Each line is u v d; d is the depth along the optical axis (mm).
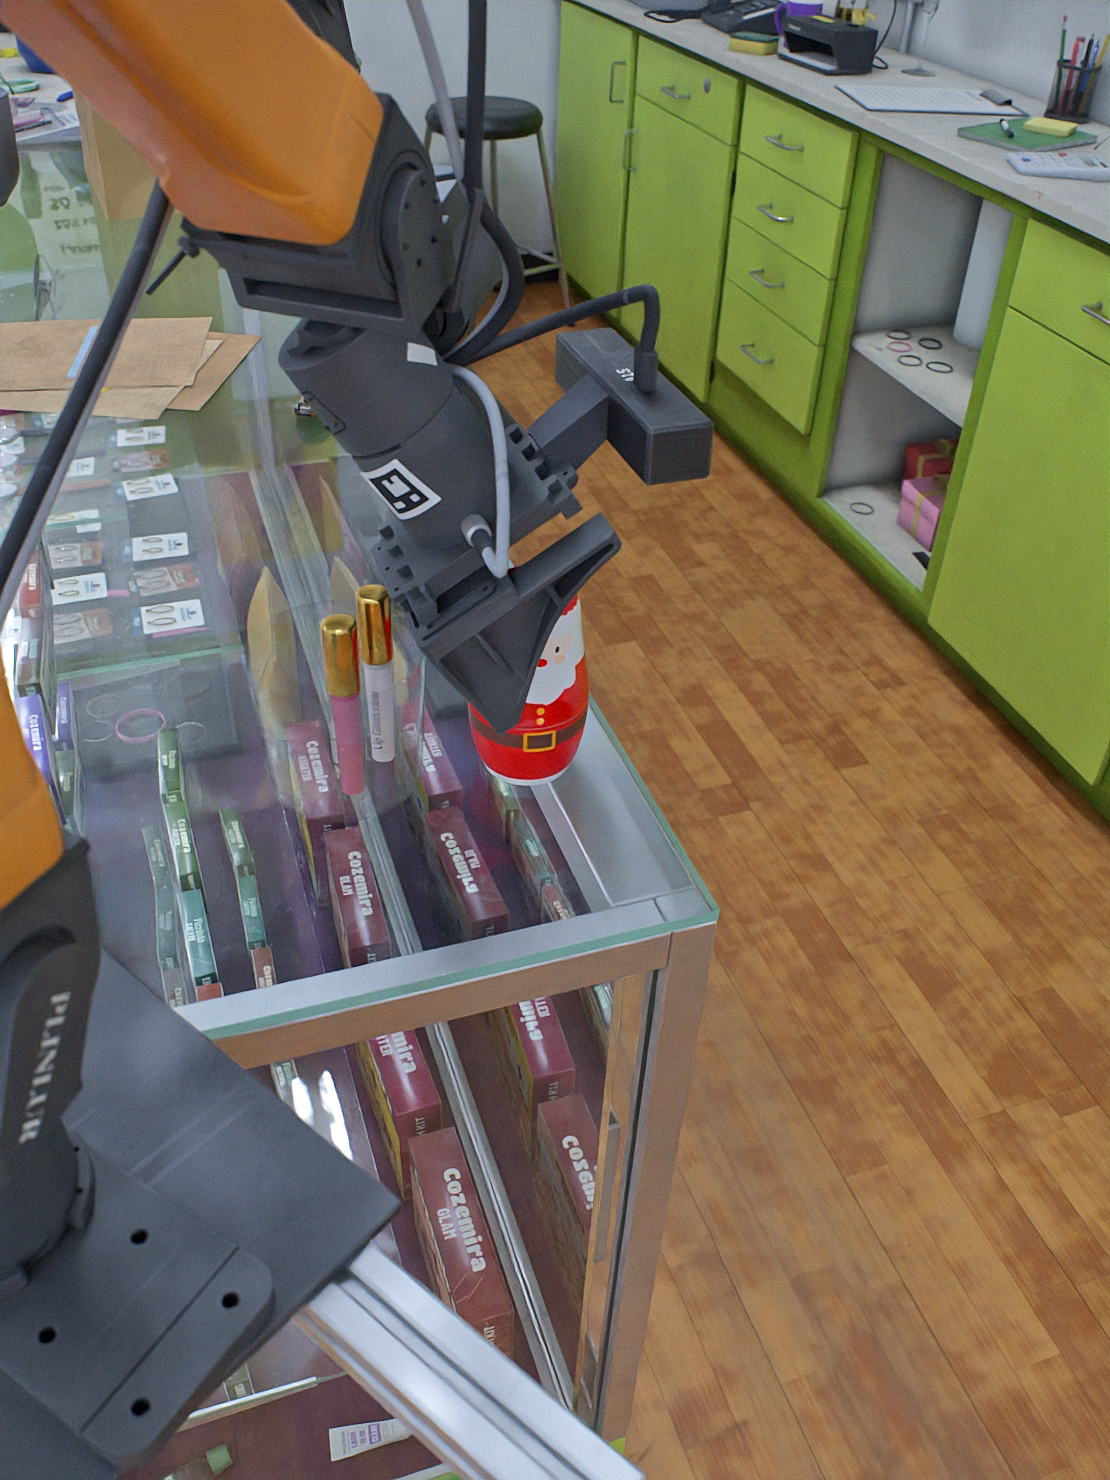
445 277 477
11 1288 382
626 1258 783
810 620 2528
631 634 2468
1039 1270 1442
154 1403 360
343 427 509
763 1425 1298
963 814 2076
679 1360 1352
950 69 2601
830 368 2557
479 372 3479
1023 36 2393
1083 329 1822
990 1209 1504
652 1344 1365
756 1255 1452
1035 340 1926
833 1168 1546
